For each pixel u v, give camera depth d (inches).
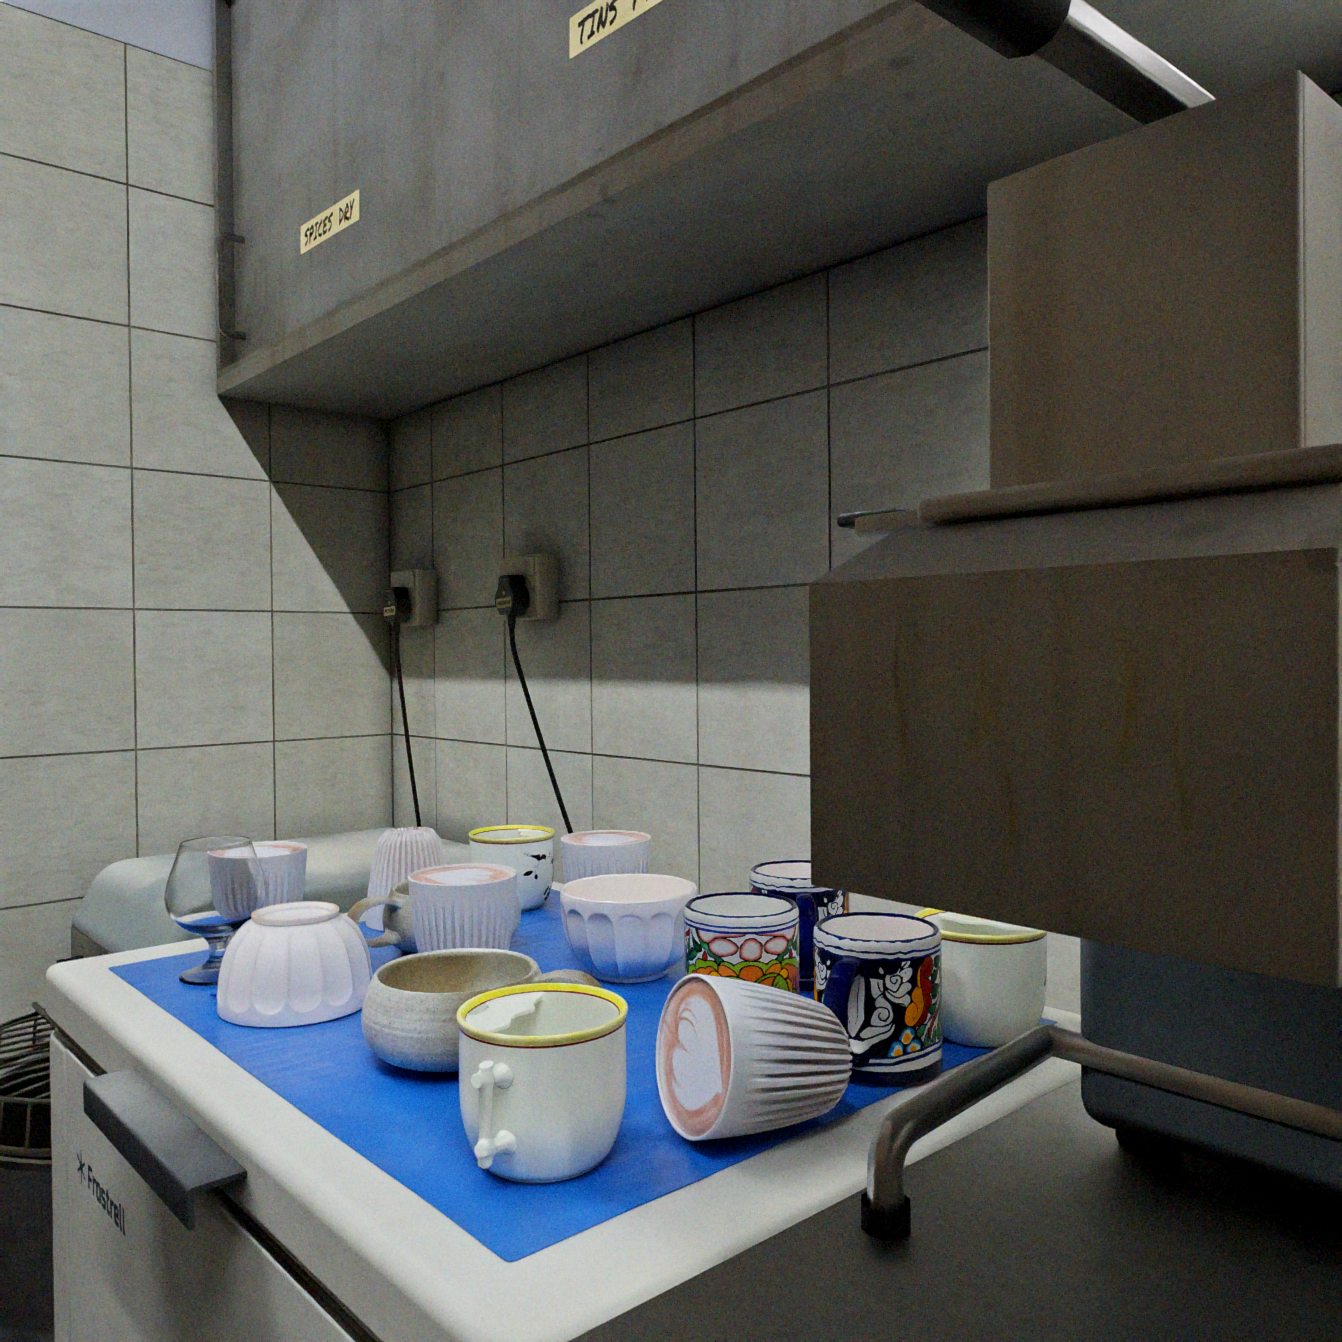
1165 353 13.95
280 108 59.63
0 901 57.84
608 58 37.57
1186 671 11.30
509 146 42.11
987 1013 30.16
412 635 70.37
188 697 64.07
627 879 40.44
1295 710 10.54
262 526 66.90
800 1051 24.68
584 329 52.72
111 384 61.35
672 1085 25.71
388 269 50.80
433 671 68.45
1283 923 10.64
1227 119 13.36
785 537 46.39
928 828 13.68
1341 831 10.30
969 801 13.23
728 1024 23.89
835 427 44.29
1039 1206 19.67
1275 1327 16.11
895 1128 18.95
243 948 33.67
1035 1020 30.71
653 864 53.05
